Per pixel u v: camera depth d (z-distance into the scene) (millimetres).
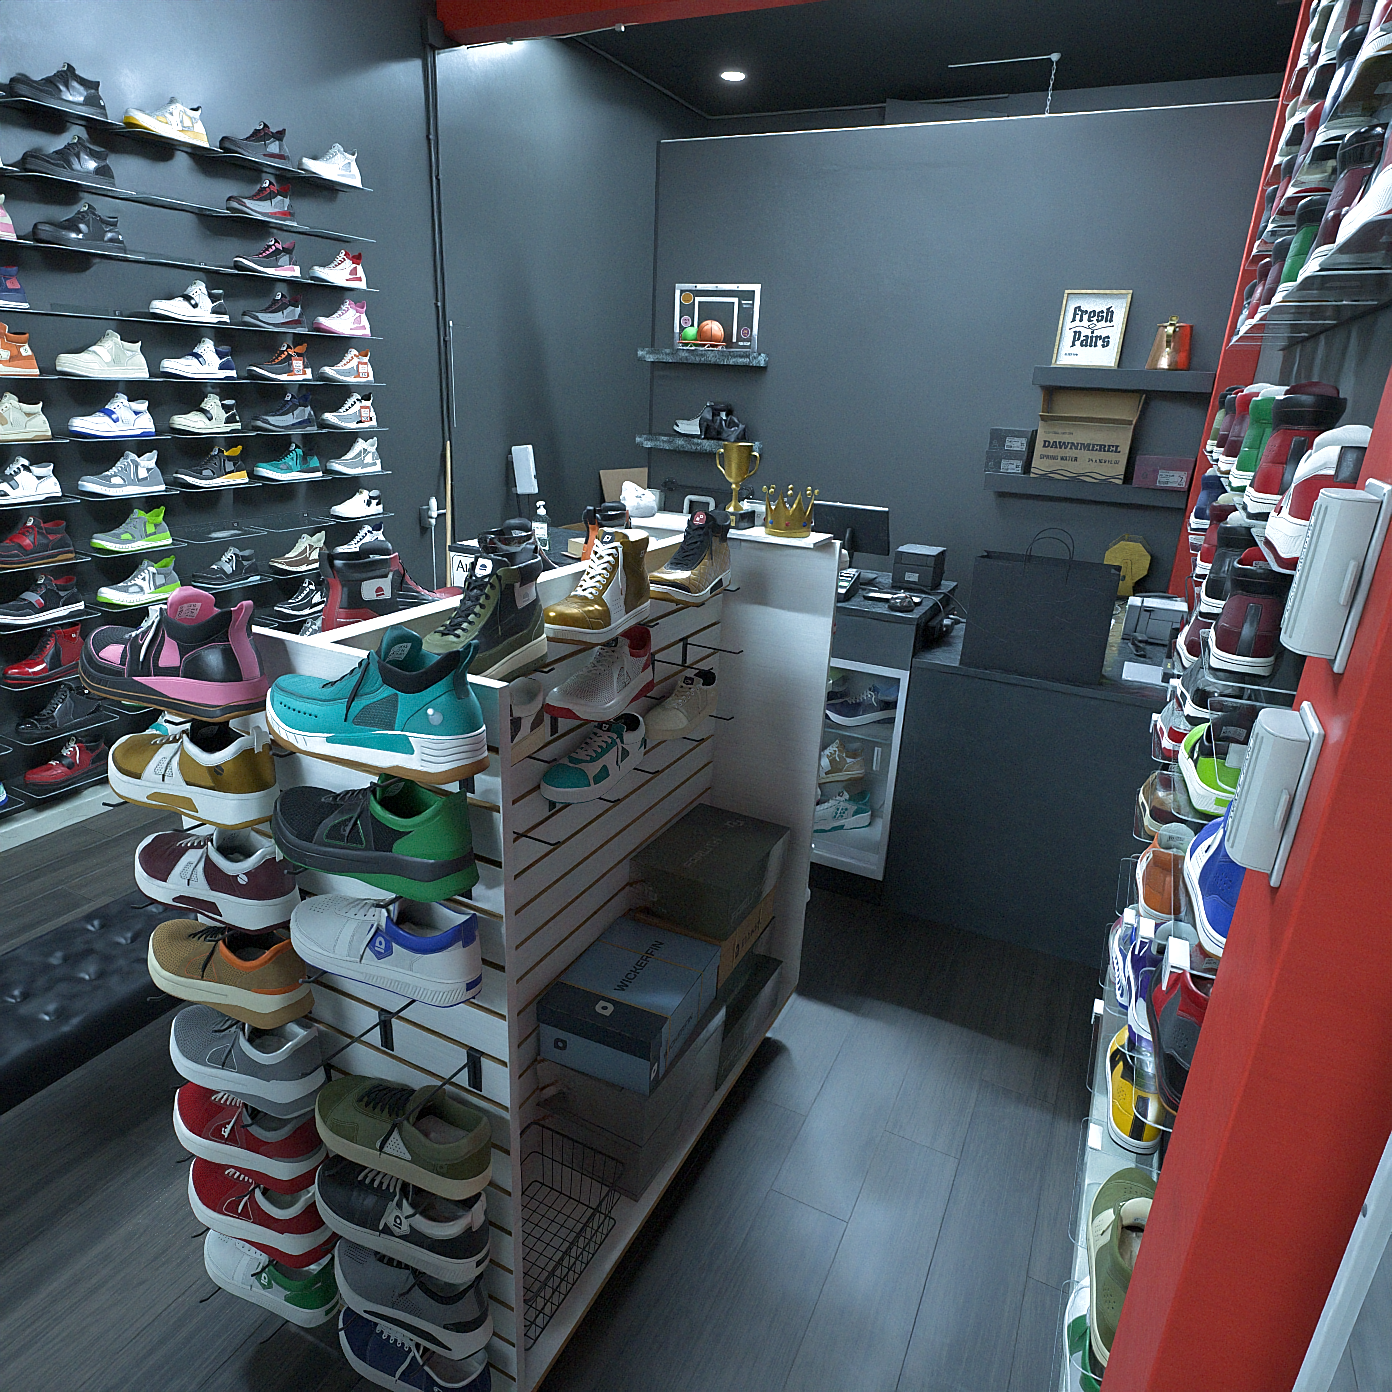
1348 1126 625
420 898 1040
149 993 1947
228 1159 1408
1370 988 594
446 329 4808
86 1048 1840
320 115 3928
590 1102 1810
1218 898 942
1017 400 4056
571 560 3368
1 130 2924
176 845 1296
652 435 4634
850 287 4232
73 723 3319
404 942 1091
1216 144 3500
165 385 3545
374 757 1001
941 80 5747
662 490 4958
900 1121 2255
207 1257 1565
